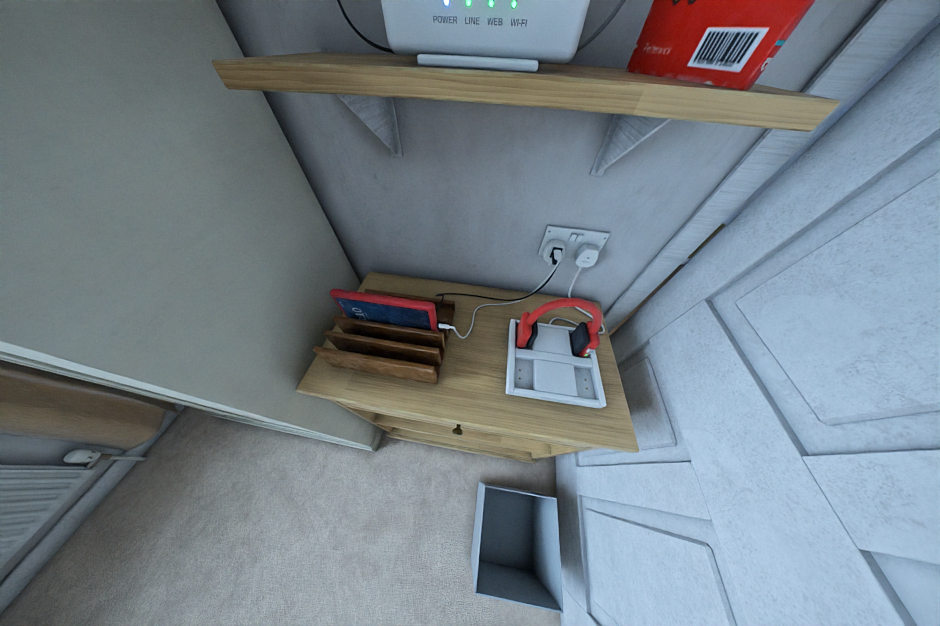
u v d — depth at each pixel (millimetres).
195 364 336
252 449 1062
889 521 213
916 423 215
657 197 425
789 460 292
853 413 250
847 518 238
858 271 265
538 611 777
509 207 491
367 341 460
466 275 681
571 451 637
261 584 796
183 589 780
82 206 222
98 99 222
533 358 506
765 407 328
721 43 188
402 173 468
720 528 355
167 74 266
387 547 871
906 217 237
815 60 269
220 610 754
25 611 731
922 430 211
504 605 785
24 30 182
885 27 235
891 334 234
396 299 433
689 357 470
